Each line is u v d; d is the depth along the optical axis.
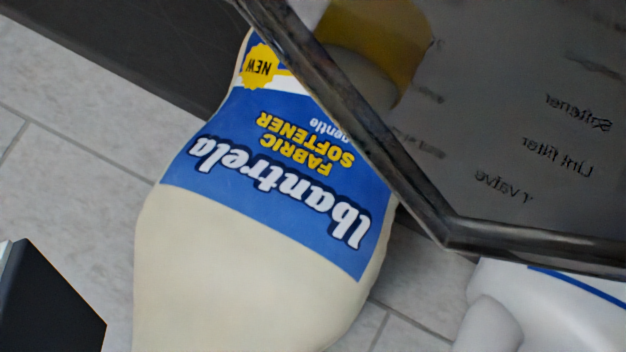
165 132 0.582
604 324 0.434
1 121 0.574
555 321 0.440
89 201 0.565
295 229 0.455
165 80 0.573
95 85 0.586
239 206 0.458
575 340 0.437
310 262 0.453
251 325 0.448
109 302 0.548
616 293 0.438
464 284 0.572
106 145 0.576
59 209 0.561
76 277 0.551
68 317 0.125
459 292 0.570
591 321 0.434
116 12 0.583
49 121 0.577
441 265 0.574
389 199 0.479
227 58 0.581
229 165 0.466
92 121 0.579
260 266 0.450
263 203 0.459
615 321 0.434
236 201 0.459
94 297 0.549
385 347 0.556
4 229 0.555
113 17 0.582
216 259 0.452
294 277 0.450
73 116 0.579
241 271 0.450
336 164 0.471
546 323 0.444
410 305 0.565
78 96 0.583
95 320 0.129
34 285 0.121
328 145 0.474
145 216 0.469
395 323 0.561
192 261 0.453
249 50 0.498
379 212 0.472
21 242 0.123
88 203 0.564
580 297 0.437
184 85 0.573
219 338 0.444
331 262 0.455
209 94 0.573
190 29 0.584
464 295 0.570
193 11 0.588
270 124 0.477
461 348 0.457
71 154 0.572
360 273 0.462
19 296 0.118
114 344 0.542
